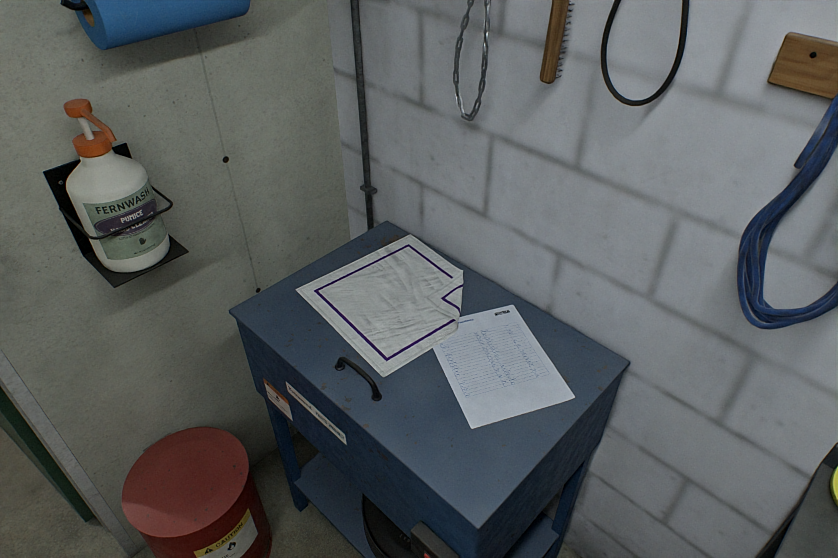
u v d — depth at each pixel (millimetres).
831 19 729
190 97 1238
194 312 1507
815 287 899
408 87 1319
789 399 1021
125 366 1427
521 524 1159
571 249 1208
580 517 1662
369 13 1294
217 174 1371
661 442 1292
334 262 1439
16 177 1066
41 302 1204
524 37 1048
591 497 1578
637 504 1454
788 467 1089
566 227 1190
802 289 914
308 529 1822
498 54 1105
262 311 1306
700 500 1292
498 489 981
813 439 1025
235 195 1435
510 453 1034
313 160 1568
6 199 1071
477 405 1112
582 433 1190
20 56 988
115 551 1768
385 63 1335
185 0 998
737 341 1038
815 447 1030
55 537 1799
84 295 1266
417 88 1301
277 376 1306
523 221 1267
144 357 1456
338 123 1573
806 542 909
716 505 1265
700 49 852
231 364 1692
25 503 1883
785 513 1145
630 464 1400
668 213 1014
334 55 1450
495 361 1196
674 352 1148
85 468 1478
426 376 1166
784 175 854
